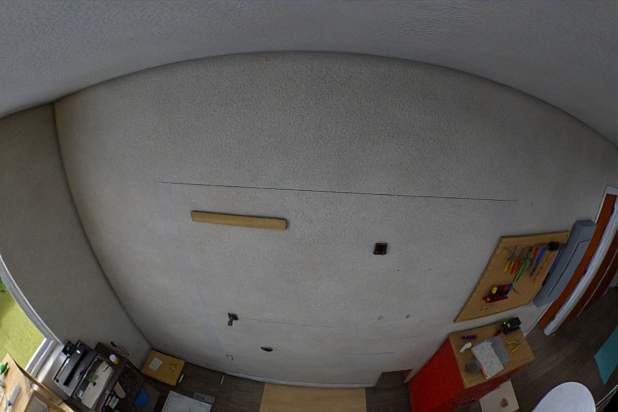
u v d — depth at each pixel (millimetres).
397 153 784
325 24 373
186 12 260
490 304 1036
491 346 956
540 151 677
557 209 762
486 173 763
